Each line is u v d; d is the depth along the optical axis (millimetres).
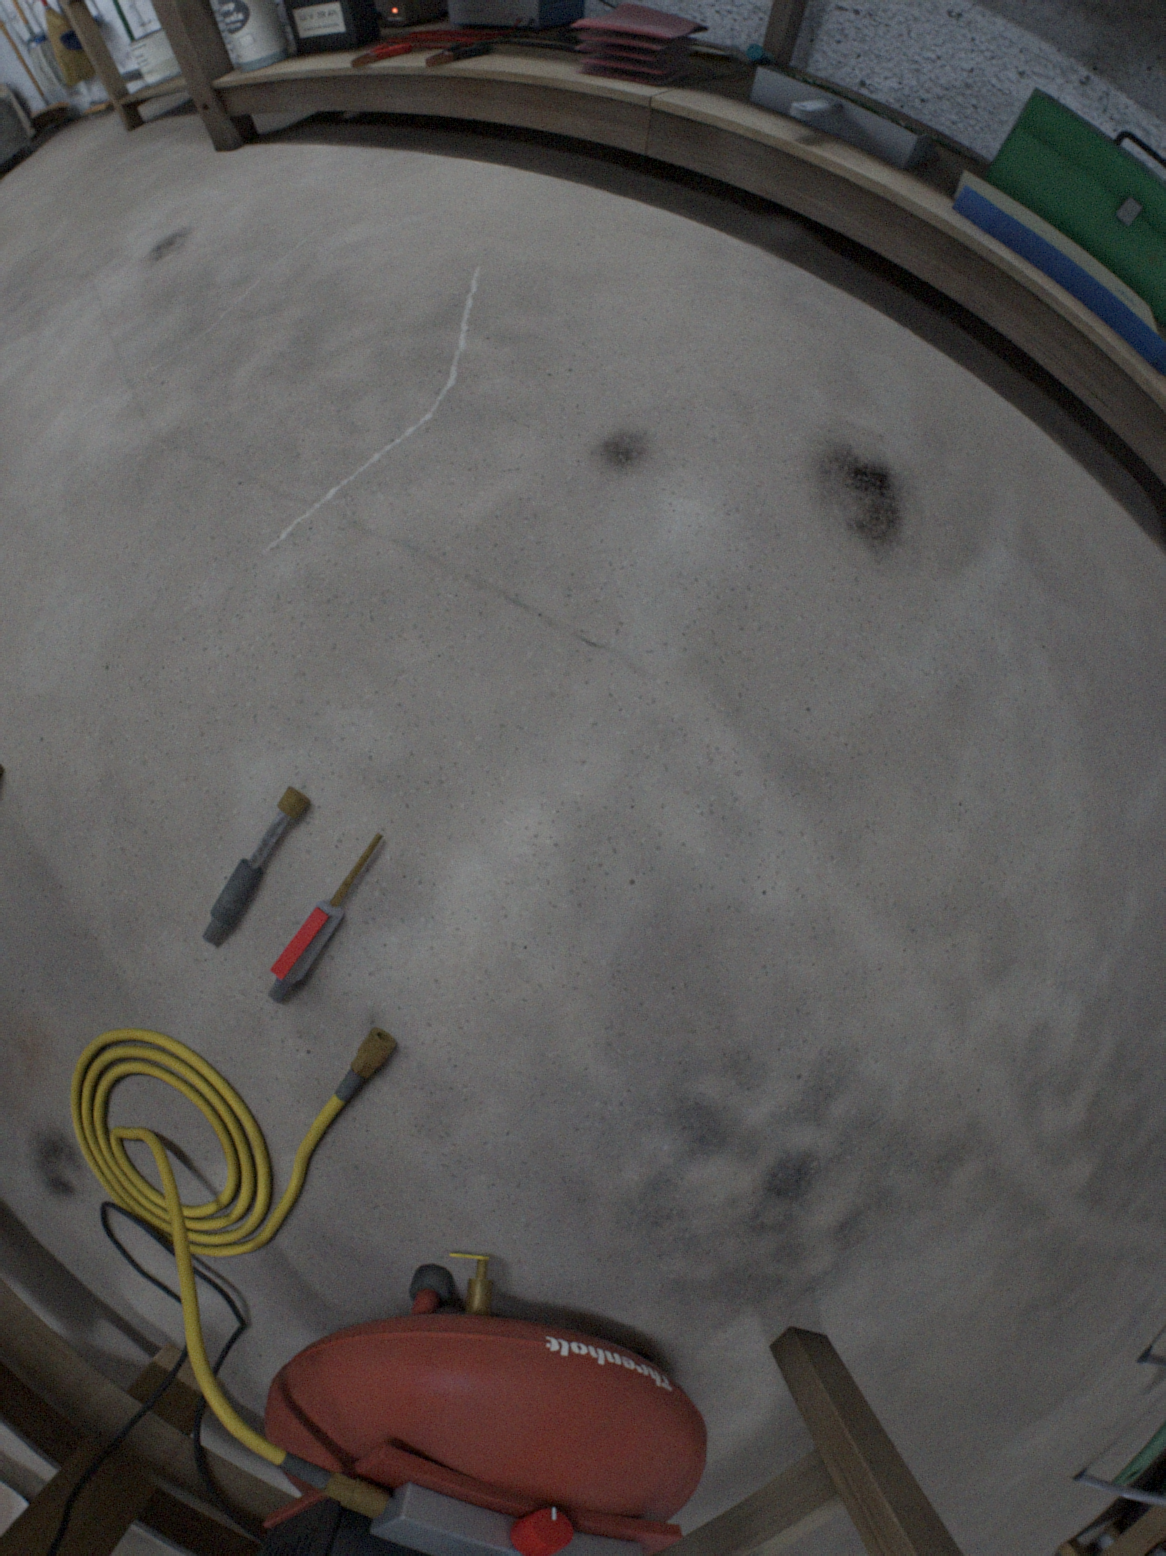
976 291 444
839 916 454
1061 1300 354
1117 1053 419
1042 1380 319
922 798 471
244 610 499
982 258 398
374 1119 425
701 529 512
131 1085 422
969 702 486
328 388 544
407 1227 406
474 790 472
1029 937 447
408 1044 437
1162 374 356
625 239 595
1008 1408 313
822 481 524
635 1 469
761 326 565
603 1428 219
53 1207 386
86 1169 400
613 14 355
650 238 597
